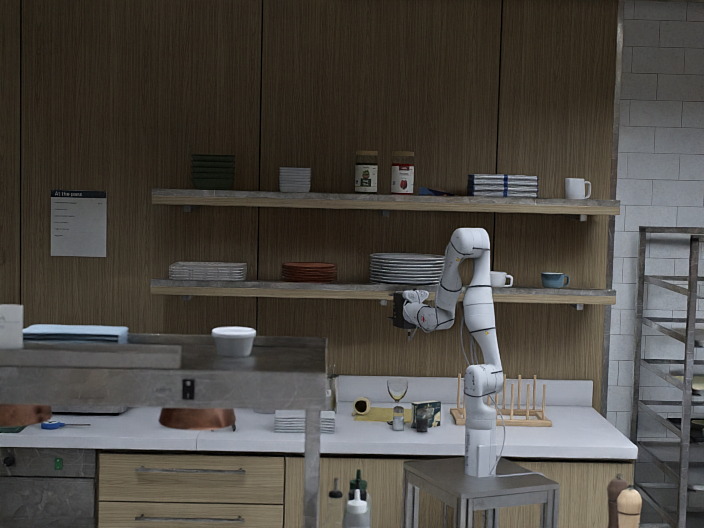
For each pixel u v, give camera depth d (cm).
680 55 429.9
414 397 436.5
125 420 394.1
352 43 427.0
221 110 428.0
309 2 425.4
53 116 426.8
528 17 427.6
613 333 438.0
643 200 434.1
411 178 409.5
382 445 371.5
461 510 321.3
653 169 433.2
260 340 248.8
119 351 219.6
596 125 431.4
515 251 434.6
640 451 428.1
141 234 431.1
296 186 410.0
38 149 427.7
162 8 424.4
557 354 438.2
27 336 230.5
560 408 433.5
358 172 412.7
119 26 424.6
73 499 372.8
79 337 230.8
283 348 247.2
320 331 435.5
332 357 436.4
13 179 428.4
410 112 429.5
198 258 432.3
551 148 431.7
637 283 429.5
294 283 402.7
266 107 428.2
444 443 372.1
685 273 436.7
